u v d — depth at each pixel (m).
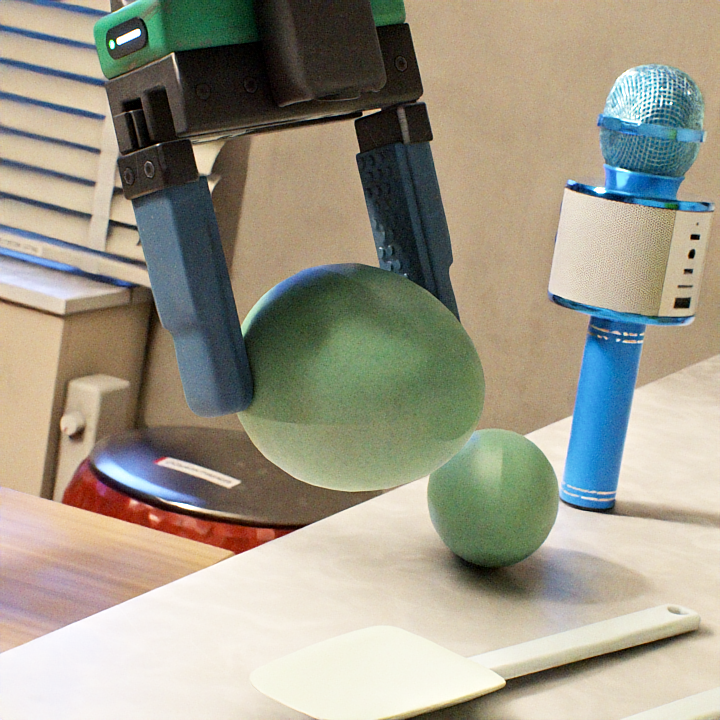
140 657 0.682
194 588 0.760
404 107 0.513
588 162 2.215
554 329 2.261
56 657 0.669
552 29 2.214
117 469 2.117
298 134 2.380
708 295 2.172
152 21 0.465
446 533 0.828
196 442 2.235
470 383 0.467
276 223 2.411
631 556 0.902
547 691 0.715
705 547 0.937
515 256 2.271
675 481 1.053
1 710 0.619
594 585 0.849
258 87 0.477
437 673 0.673
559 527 0.929
